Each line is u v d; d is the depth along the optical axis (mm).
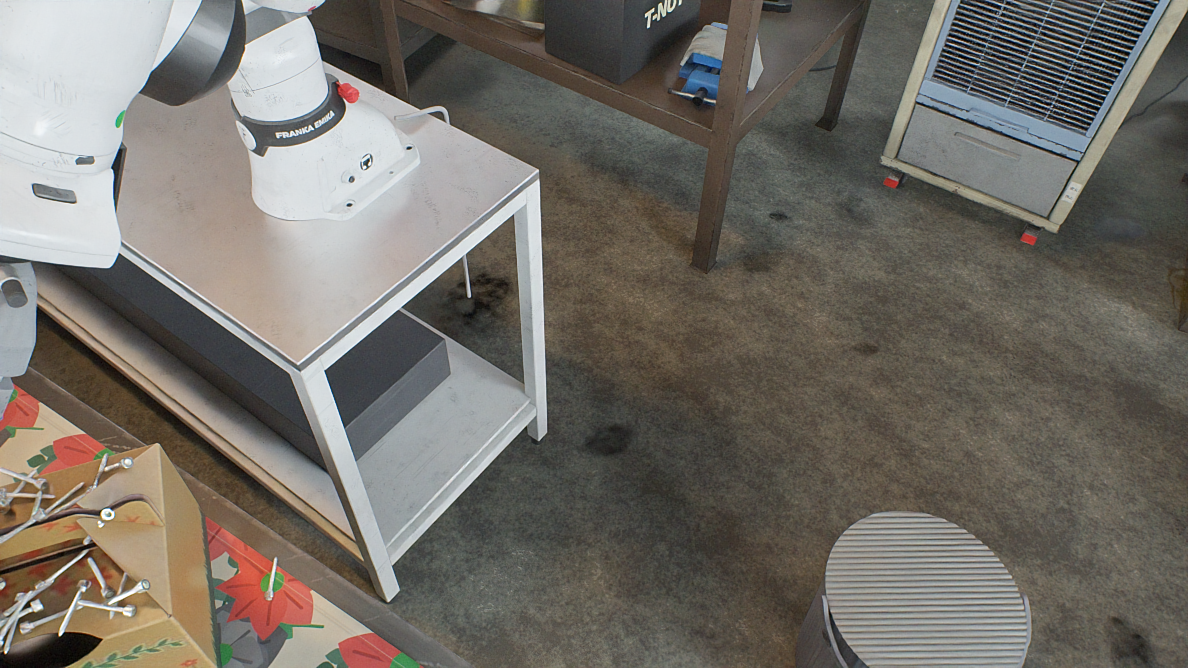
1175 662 1425
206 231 1092
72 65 453
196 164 1176
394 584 1428
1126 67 1659
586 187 2170
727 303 1924
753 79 1798
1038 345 1862
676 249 2032
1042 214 1952
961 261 2024
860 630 1169
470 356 1620
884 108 2413
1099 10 1625
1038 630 1455
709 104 1769
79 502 682
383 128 1131
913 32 2674
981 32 1843
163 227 1095
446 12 1987
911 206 2147
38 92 457
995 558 1240
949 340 1866
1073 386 1792
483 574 1499
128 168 1168
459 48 2568
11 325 499
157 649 699
